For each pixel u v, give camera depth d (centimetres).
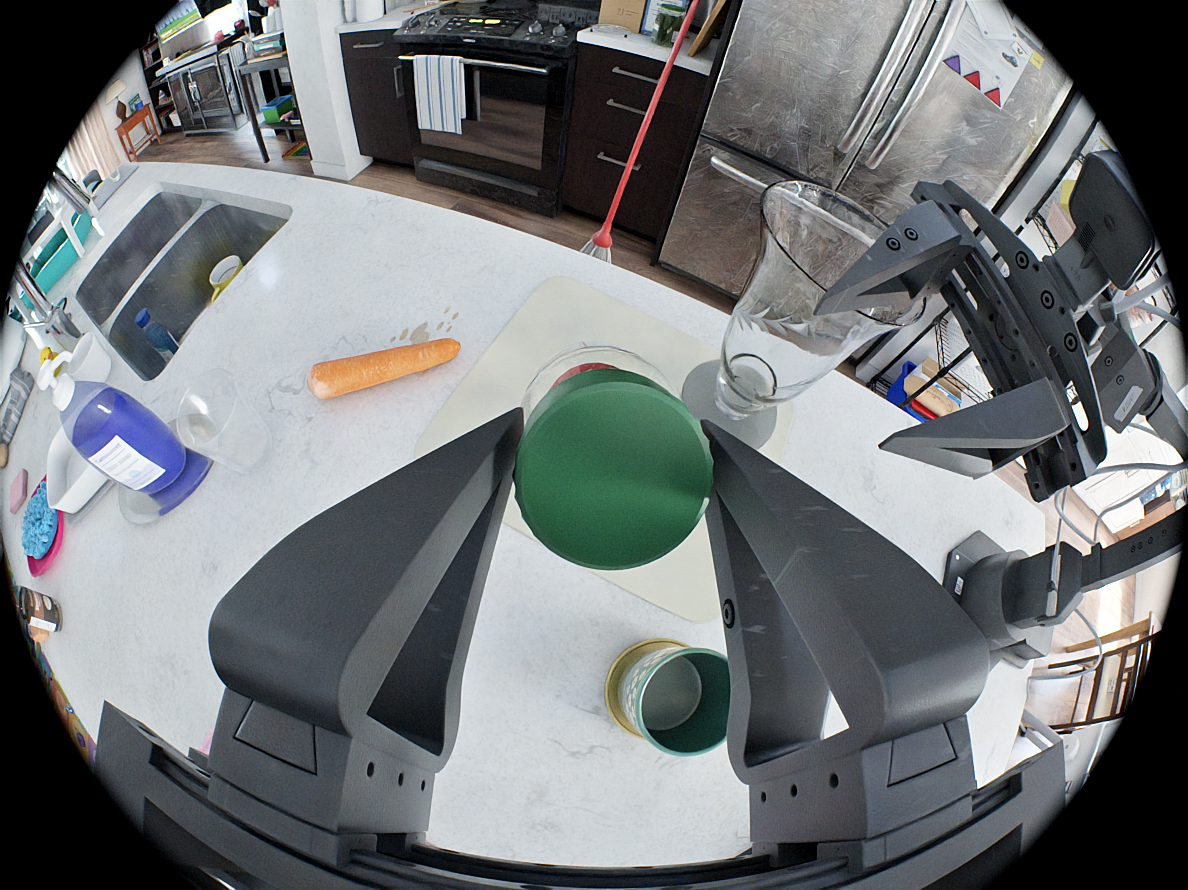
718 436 9.4
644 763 34.5
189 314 70.4
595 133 143.4
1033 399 9.9
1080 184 7.1
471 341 50.0
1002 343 14.7
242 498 39.1
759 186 119.4
